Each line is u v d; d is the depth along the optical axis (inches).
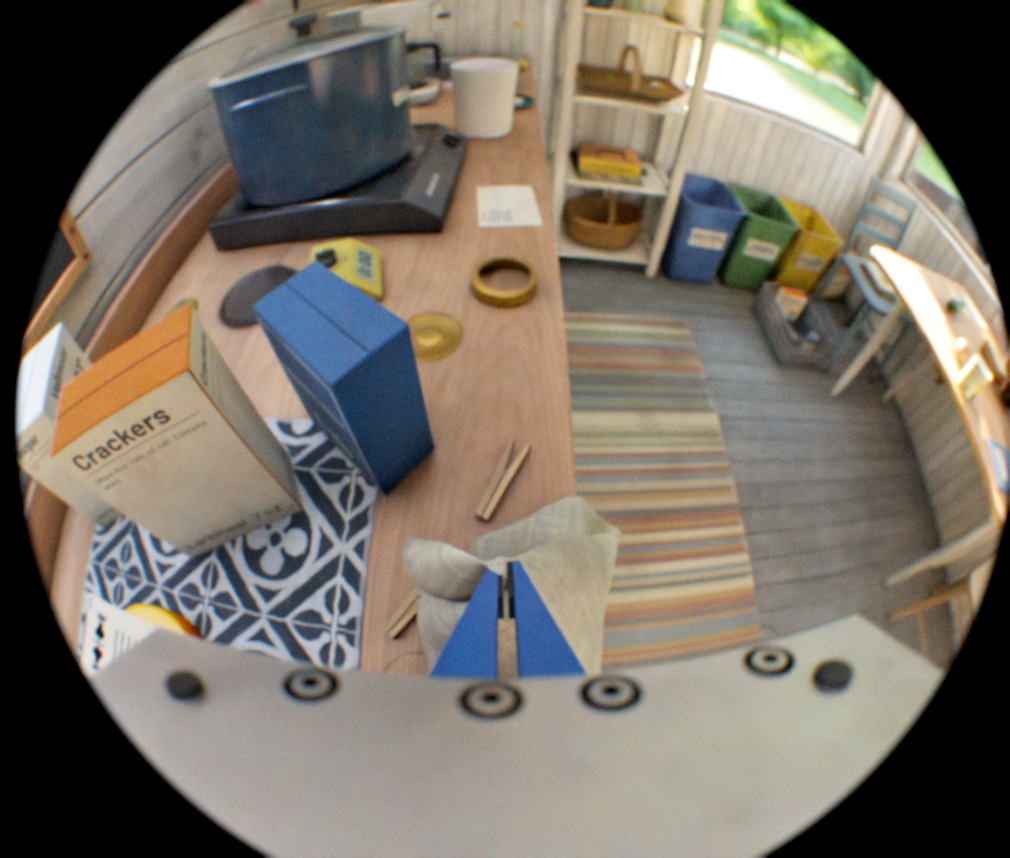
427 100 34.64
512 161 27.16
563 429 15.86
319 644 11.40
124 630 9.27
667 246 73.42
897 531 49.97
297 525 13.40
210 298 19.46
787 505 52.84
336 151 18.11
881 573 46.53
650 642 43.63
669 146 63.60
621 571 48.12
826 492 53.85
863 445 58.45
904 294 34.72
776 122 54.91
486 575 6.06
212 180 22.57
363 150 19.06
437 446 15.31
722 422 59.63
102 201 13.10
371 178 21.11
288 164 17.57
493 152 27.99
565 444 15.54
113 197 13.90
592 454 56.05
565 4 40.92
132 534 12.37
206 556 12.43
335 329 10.04
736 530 50.79
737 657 2.05
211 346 9.39
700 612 45.34
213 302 19.28
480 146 28.62
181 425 8.29
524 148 28.58
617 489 53.58
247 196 19.58
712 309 72.34
